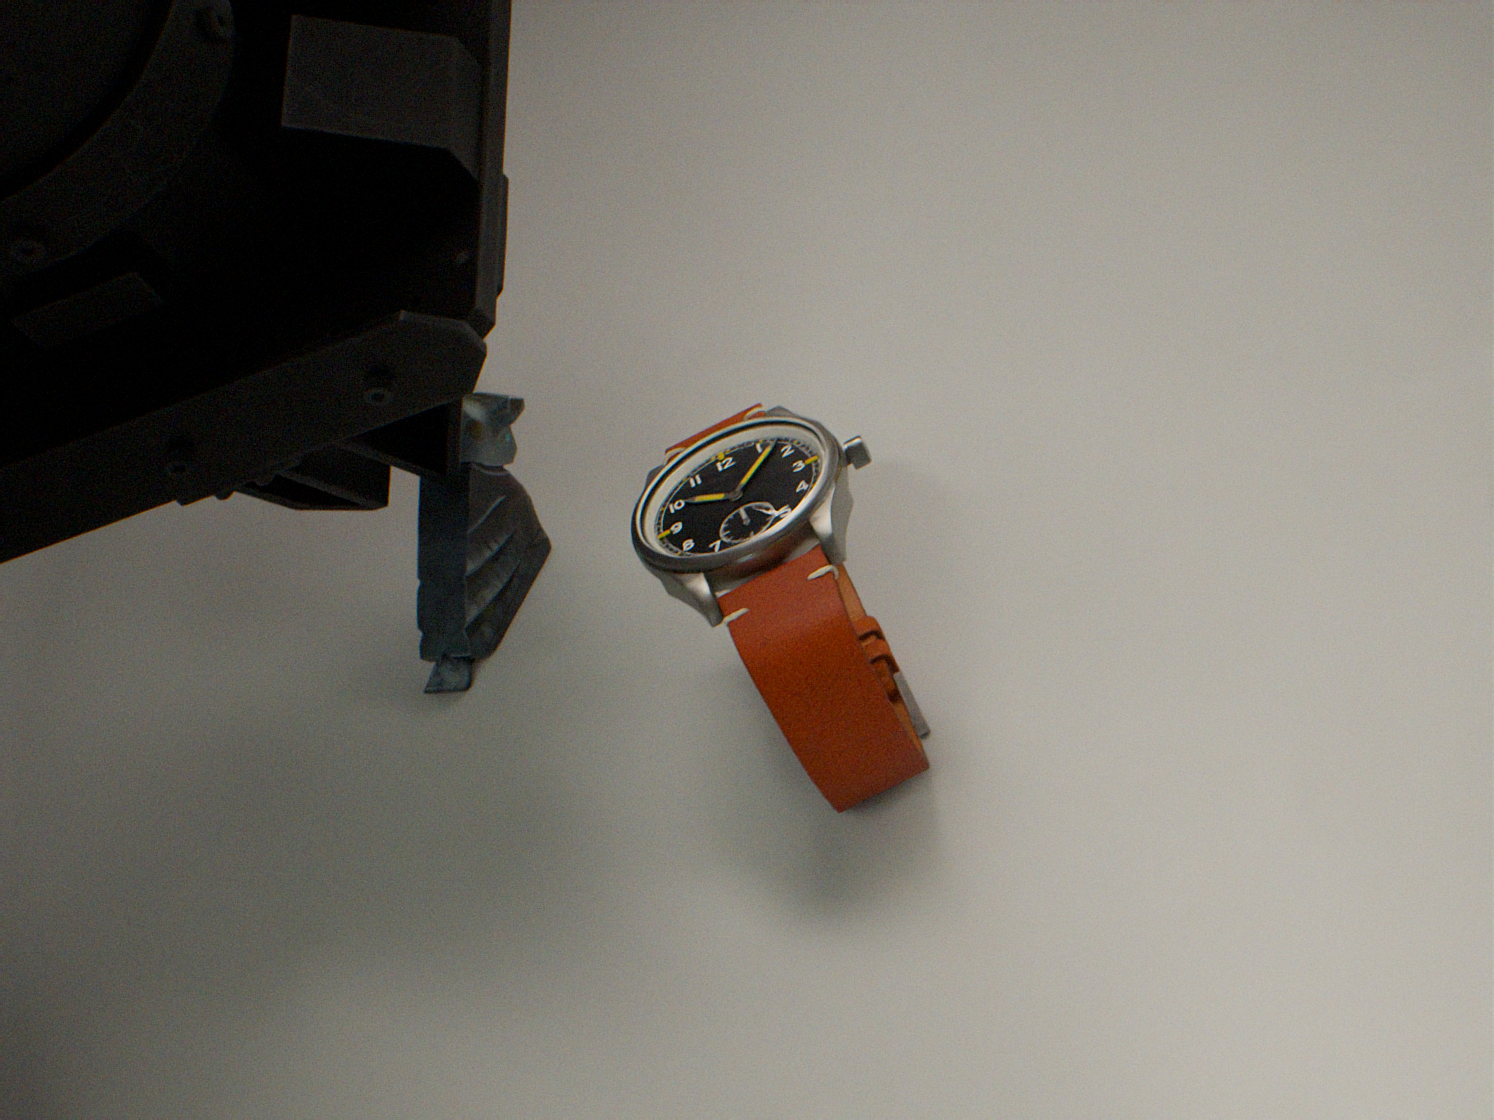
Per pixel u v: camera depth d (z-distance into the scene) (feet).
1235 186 2.625
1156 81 2.742
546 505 2.656
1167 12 2.797
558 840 2.413
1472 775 2.174
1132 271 2.600
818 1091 2.188
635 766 2.435
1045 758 2.307
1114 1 2.831
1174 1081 2.098
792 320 2.701
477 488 2.552
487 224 2.266
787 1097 2.193
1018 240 2.670
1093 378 2.537
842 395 2.621
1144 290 2.581
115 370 2.316
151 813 2.581
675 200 2.857
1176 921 2.179
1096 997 2.161
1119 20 2.812
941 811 2.308
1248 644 2.312
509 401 2.573
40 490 2.308
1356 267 2.519
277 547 2.738
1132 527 2.421
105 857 2.567
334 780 2.534
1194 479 2.432
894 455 2.556
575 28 3.081
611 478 2.650
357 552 2.698
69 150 2.171
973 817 2.294
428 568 2.554
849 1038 2.207
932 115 2.813
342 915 2.439
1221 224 2.601
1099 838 2.245
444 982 2.362
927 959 2.228
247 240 2.272
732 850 2.350
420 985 2.368
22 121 2.154
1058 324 2.589
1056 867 2.241
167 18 2.189
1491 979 2.068
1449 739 2.199
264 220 2.276
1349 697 2.251
